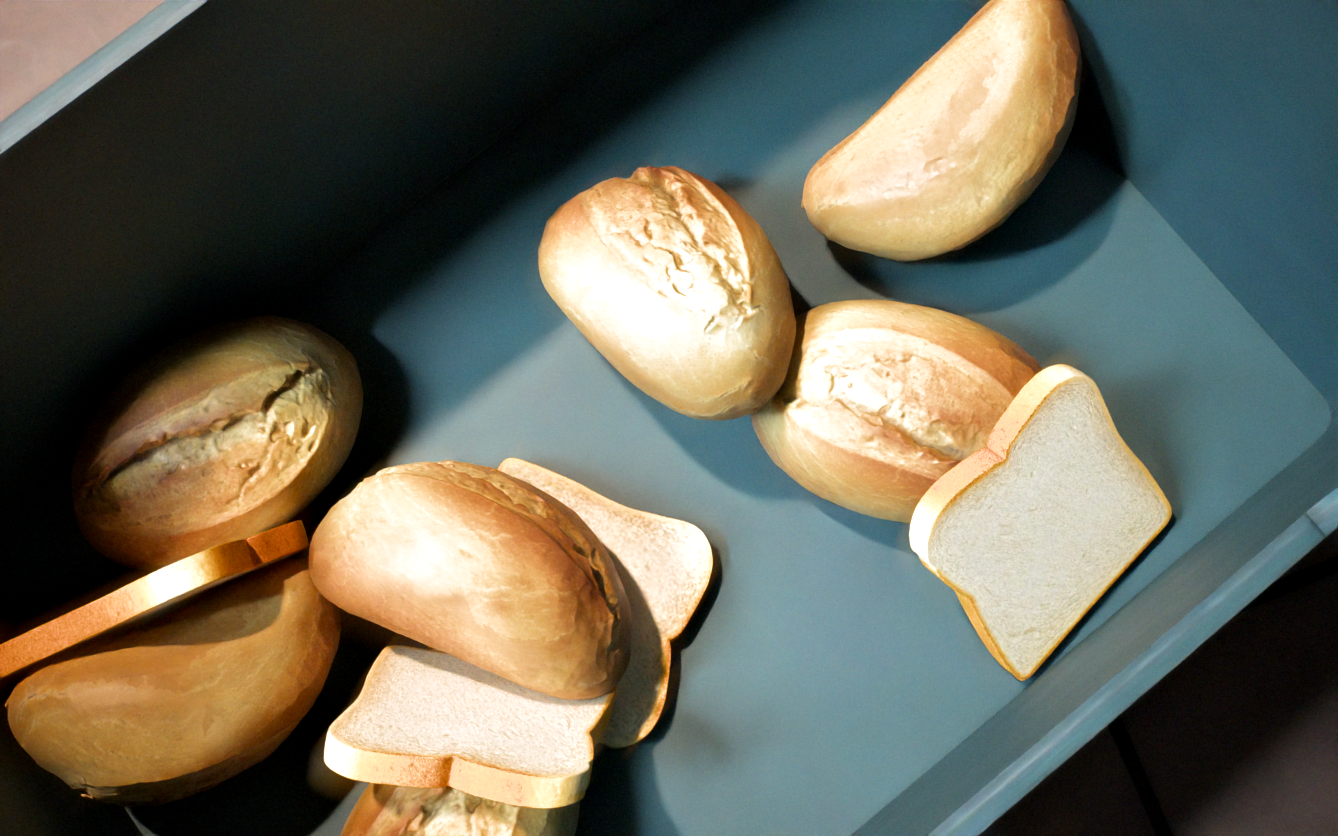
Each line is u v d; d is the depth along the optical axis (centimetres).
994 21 75.8
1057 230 83.8
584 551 73.6
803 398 75.8
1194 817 78.1
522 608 70.6
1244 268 79.9
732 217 74.1
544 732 71.2
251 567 72.3
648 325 72.0
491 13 74.7
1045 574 76.5
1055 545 76.2
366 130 75.7
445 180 85.5
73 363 74.6
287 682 72.6
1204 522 80.3
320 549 73.3
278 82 67.4
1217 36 68.7
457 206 85.2
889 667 79.4
